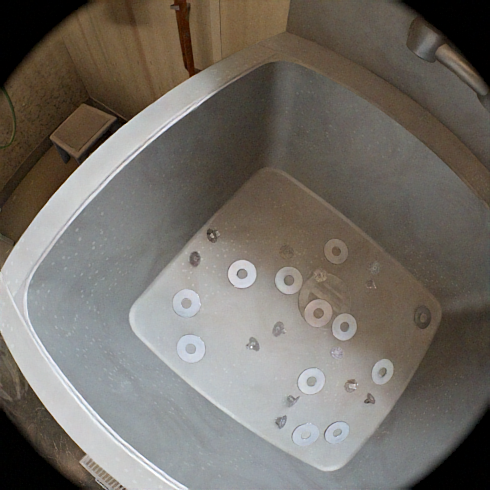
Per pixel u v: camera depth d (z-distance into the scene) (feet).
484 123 0.670
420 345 1.344
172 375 1.221
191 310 1.396
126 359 0.983
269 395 1.269
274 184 1.655
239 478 0.650
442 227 1.037
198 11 1.260
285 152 1.513
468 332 1.030
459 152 0.823
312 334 1.378
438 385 0.989
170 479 0.462
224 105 0.944
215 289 1.445
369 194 1.290
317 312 1.412
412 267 1.430
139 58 2.192
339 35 0.886
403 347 1.344
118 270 1.077
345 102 0.954
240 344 1.356
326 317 1.370
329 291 1.453
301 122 1.234
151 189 0.940
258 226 1.564
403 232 1.292
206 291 1.441
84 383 0.594
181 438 0.711
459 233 0.965
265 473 0.779
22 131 3.405
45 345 0.573
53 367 0.545
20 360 0.530
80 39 2.420
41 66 2.766
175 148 0.897
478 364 0.796
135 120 0.797
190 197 1.223
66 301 0.824
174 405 0.923
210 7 1.178
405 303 1.432
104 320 1.094
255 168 1.633
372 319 1.403
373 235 1.515
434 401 0.925
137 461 0.472
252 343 1.325
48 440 2.544
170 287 1.442
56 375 0.533
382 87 0.912
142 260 1.209
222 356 1.333
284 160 1.582
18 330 0.560
